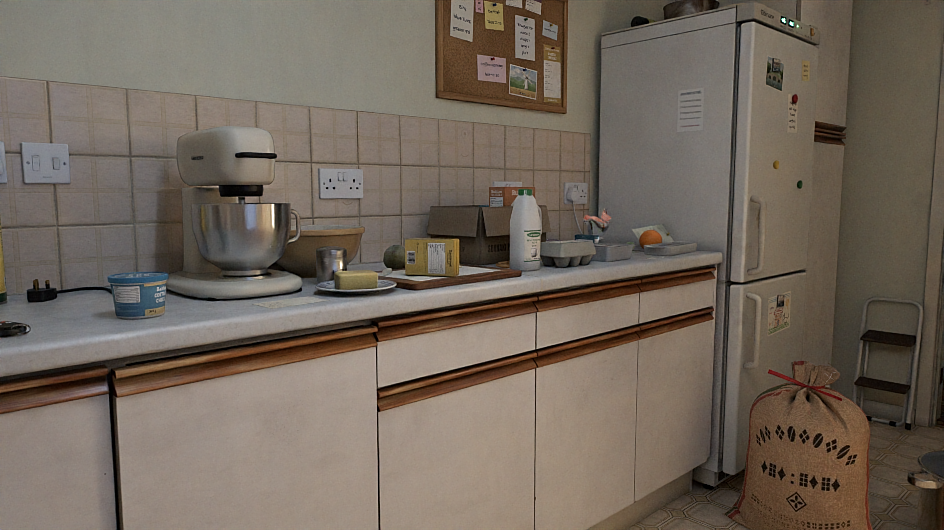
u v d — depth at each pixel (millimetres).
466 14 2182
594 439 1911
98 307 1233
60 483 979
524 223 1760
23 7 1368
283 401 1211
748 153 2254
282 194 1789
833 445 1984
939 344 3106
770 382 2532
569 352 1804
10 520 940
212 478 1125
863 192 3267
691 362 2271
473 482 1581
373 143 1977
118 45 1494
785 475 2050
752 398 2430
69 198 1446
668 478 2226
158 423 1054
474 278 1552
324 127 1861
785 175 2475
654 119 2501
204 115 1631
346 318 1279
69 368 993
